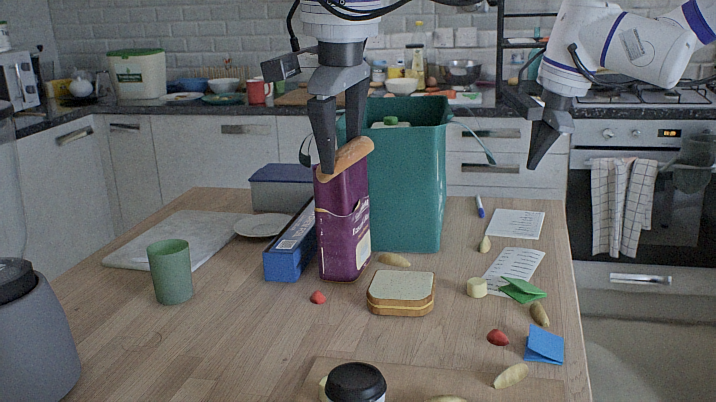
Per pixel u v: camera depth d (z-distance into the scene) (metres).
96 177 3.009
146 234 1.385
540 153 1.264
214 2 3.250
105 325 1.042
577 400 0.814
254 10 3.215
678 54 1.060
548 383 0.843
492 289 1.101
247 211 1.521
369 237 1.205
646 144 2.429
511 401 0.811
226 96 2.971
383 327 1.001
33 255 2.636
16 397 0.797
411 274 1.104
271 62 0.794
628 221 2.457
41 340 0.812
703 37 1.158
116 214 3.121
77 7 3.434
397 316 1.031
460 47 3.047
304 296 1.108
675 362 2.436
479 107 2.533
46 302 0.830
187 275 1.206
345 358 0.925
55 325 0.836
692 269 2.565
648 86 2.741
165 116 2.883
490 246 1.271
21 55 2.802
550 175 2.572
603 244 2.553
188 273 1.214
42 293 0.827
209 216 1.473
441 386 0.846
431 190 1.206
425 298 1.023
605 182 2.459
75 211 2.875
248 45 3.283
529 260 1.198
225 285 1.160
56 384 0.834
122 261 1.256
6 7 3.185
